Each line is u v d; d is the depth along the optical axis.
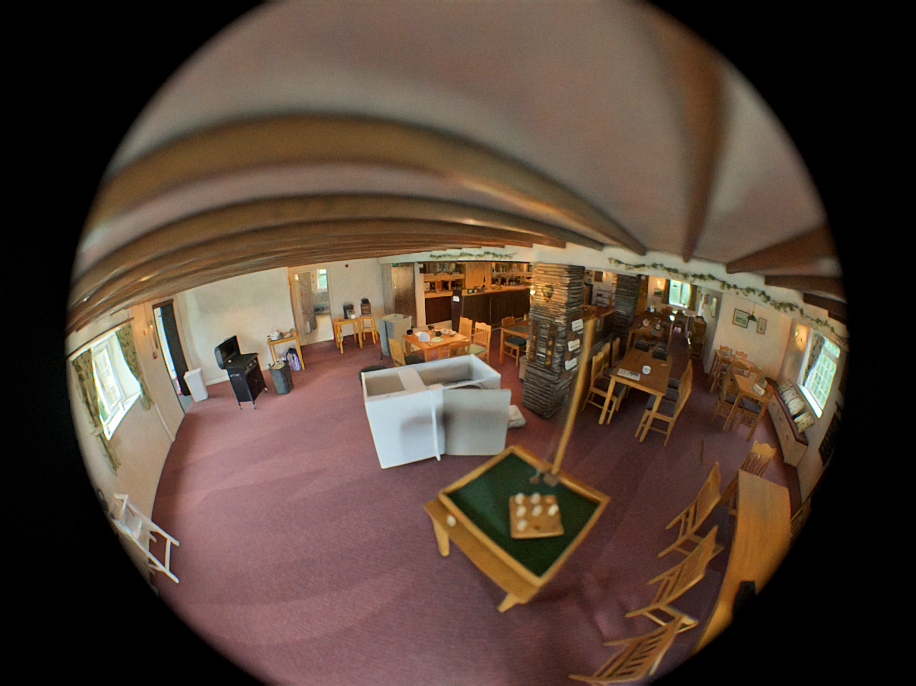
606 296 10.565
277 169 0.229
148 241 0.219
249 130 0.145
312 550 1.181
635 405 2.985
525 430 2.762
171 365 3.174
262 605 0.510
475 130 0.326
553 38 0.082
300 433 2.554
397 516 1.661
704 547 0.422
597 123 0.234
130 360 0.888
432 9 0.055
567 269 2.328
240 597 0.456
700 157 0.126
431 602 0.943
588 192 0.612
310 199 0.563
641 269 1.741
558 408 3.048
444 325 7.325
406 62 0.139
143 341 1.298
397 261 5.520
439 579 1.128
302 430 2.615
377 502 1.781
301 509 1.538
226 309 3.392
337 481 1.949
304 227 0.899
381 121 0.260
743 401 1.747
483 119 0.286
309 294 6.782
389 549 1.345
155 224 0.213
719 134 0.062
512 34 0.088
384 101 0.217
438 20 0.072
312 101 0.170
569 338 2.550
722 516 0.635
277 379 3.279
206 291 2.978
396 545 1.388
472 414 2.134
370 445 2.507
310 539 1.274
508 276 9.146
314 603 0.738
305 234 0.913
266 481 1.719
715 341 3.314
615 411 2.926
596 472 1.982
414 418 2.066
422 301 6.960
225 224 0.412
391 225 1.175
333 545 1.282
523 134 0.327
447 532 0.951
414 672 0.372
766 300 0.719
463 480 1.223
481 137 0.353
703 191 0.201
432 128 0.317
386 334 4.613
